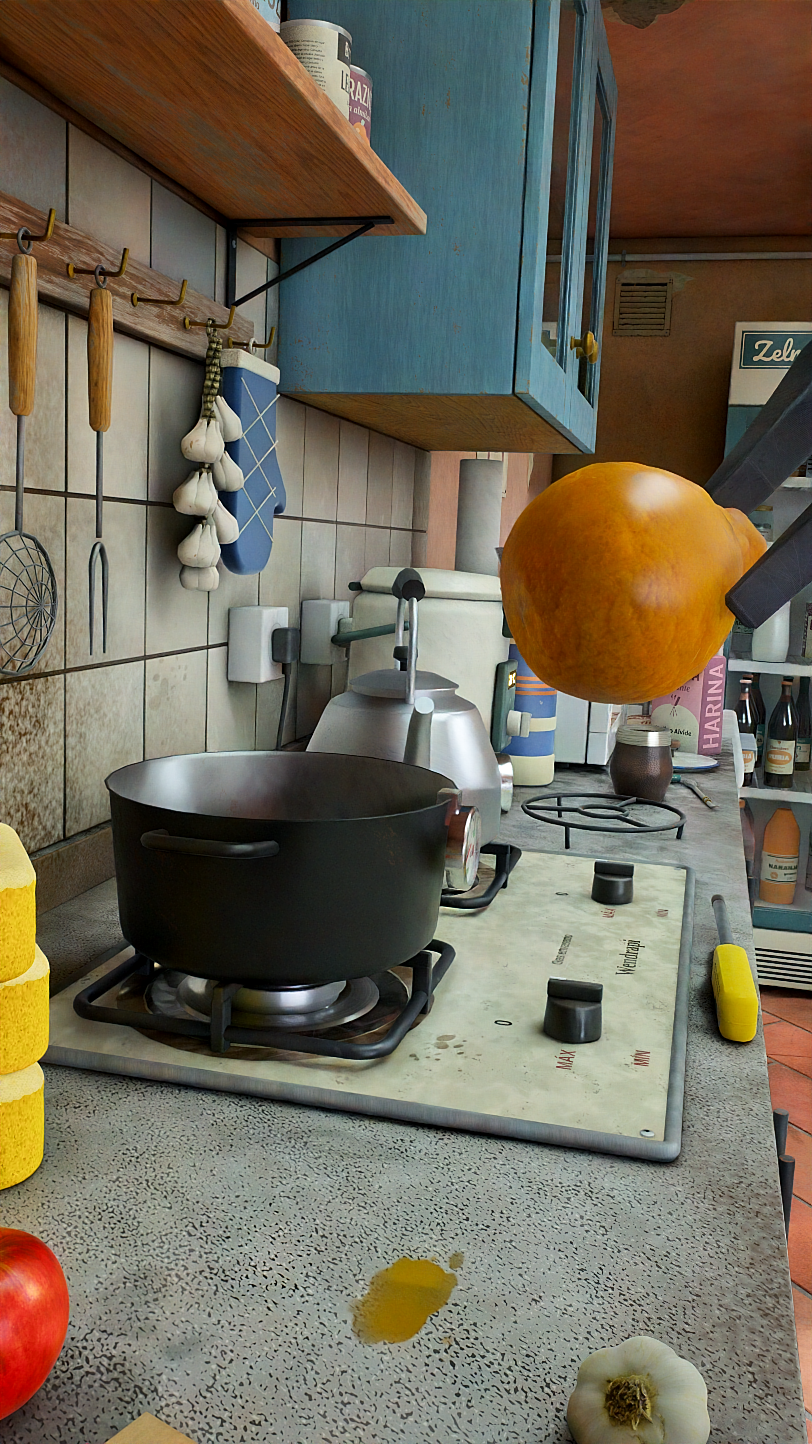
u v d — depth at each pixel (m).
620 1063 0.737
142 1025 0.736
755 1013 0.792
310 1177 0.604
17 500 0.859
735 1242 0.563
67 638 1.022
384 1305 0.503
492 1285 0.521
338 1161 0.621
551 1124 0.649
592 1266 0.539
